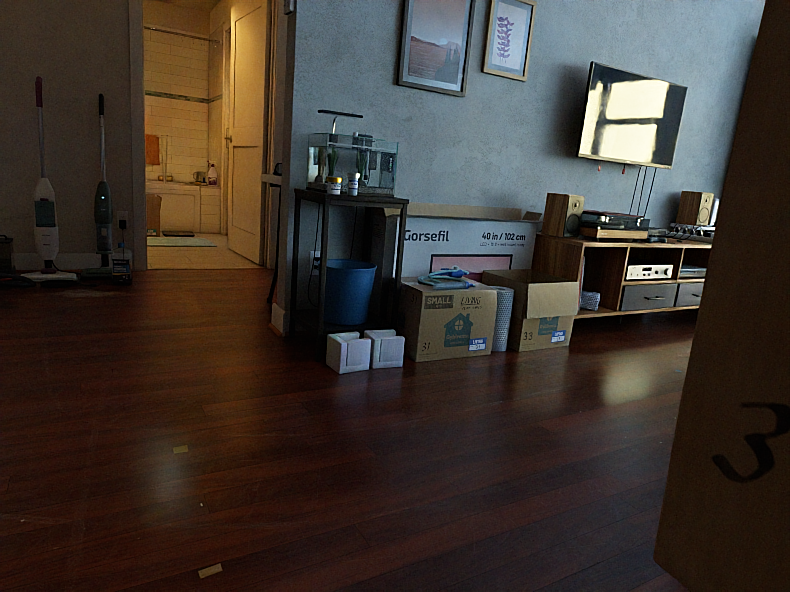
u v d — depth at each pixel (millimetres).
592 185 3371
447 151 2774
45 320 2448
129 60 3346
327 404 1834
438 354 2373
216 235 5667
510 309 2555
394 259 2557
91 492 1254
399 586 1050
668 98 3317
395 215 2454
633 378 2368
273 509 1251
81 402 1692
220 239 5408
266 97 3928
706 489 207
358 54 2418
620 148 3209
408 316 2370
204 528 1166
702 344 207
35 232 3108
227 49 5331
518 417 1865
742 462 194
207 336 2425
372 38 2434
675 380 2391
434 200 2804
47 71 3154
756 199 187
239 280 3623
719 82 3774
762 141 185
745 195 191
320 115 2395
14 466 1328
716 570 204
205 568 1052
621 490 1462
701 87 3687
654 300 3169
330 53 2354
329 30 2329
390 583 1056
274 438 1575
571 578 1113
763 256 185
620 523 1314
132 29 3305
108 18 3243
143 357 2109
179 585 1005
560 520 1305
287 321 2529
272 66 3828
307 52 2303
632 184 3560
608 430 1825
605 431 1816
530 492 1413
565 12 2950
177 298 3026
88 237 3456
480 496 1375
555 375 2319
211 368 2059
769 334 184
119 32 3286
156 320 2593
